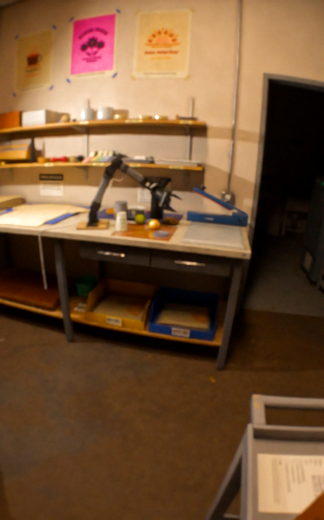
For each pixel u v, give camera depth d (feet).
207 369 6.047
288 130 16.196
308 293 9.724
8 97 7.113
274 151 16.892
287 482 1.451
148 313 6.568
